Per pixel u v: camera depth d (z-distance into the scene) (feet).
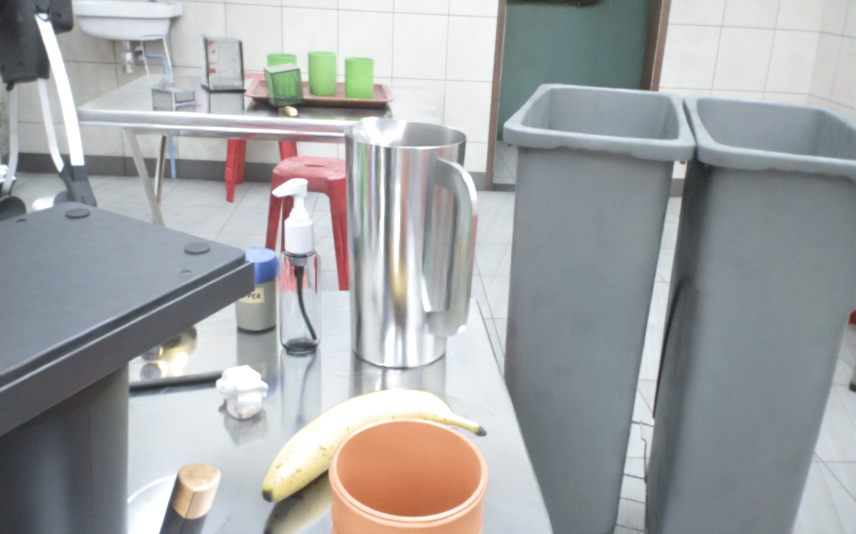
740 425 3.711
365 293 2.210
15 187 12.775
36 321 1.037
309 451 1.695
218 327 2.461
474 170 13.884
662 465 4.250
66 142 13.500
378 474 1.384
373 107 6.418
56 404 1.072
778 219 3.356
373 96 6.919
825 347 3.487
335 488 1.190
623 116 4.899
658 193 3.506
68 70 13.109
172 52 13.067
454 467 1.353
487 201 13.393
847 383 7.807
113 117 5.766
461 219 1.990
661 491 4.202
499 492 1.748
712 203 3.471
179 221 11.559
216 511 1.646
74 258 1.245
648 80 13.643
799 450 3.679
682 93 13.568
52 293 1.120
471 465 1.308
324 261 10.296
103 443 1.171
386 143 2.381
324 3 12.887
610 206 3.559
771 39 13.316
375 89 7.204
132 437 1.886
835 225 3.299
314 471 1.699
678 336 4.089
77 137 2.241
